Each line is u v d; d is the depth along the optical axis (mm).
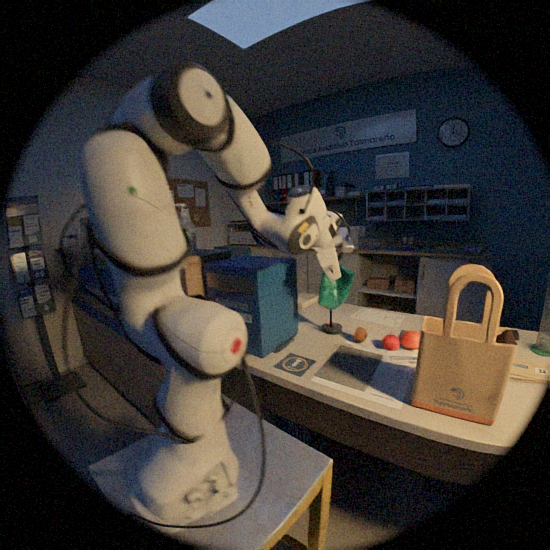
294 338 938
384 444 929
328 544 773
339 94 2600
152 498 358
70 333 2008
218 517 381
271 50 1856
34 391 1618
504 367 431
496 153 1924
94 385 1794
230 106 372
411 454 869
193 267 877
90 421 1415
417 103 2199
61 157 1810
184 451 396
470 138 2018
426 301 2081
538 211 1815
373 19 1435
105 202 272
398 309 2531
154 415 1324
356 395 612
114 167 265
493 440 419
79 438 1260
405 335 804
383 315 1122
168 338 335
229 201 3436
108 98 2030
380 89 2356
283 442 555
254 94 2625
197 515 375
